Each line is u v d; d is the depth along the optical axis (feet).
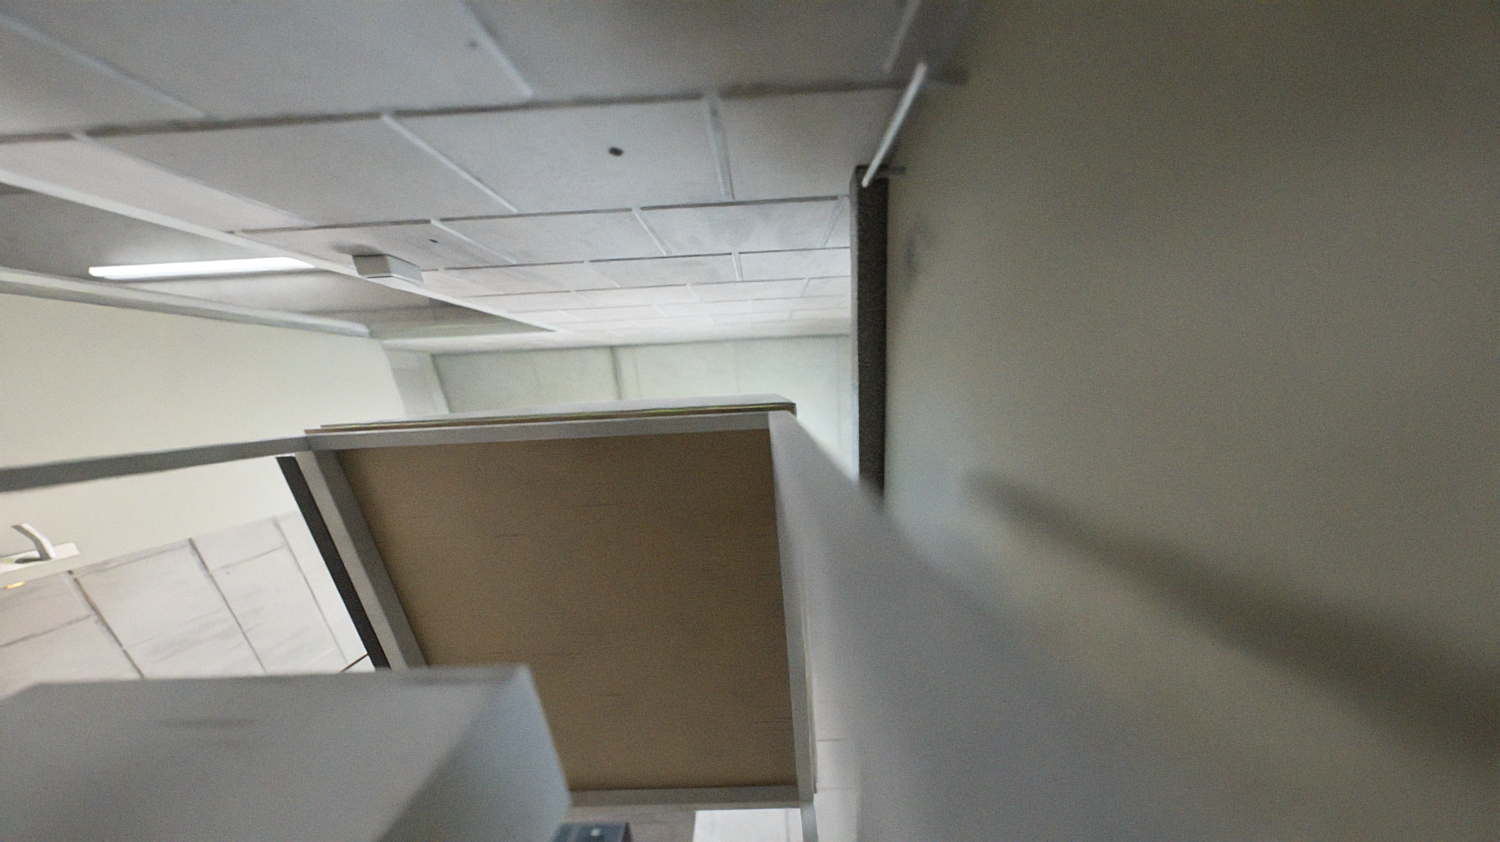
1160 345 0.537
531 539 1.991
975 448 1.034
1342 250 0.365
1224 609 0.485
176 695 0.863
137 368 3.167
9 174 1.332
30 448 2.680
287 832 0.571
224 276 6.529
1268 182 0.413
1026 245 0.783
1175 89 0.494
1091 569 0.684
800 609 1.987
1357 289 0.357
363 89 1.047
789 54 0.999
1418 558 0.335
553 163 1.420
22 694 0.891
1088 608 0.698
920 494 1.439
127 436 3.091
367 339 5.047
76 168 1.321
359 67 0.978
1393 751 0.358
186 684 0.896
